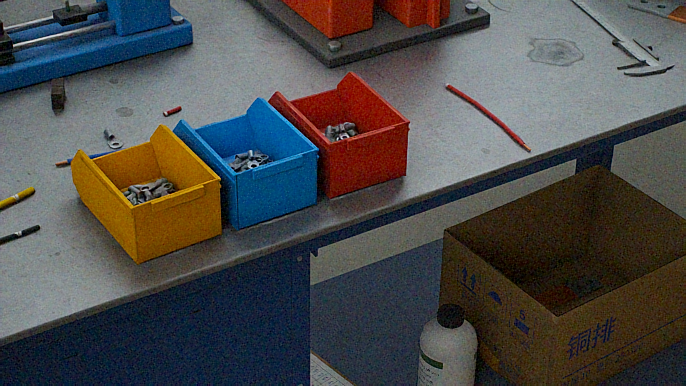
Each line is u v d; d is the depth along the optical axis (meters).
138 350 1.528
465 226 2.302
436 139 1.626
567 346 2.147
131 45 1.766
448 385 2.088
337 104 1.646
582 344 2.170
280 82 1.735
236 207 1.445
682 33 1.860
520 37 1.845
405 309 2.418
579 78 1.753
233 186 1.434
